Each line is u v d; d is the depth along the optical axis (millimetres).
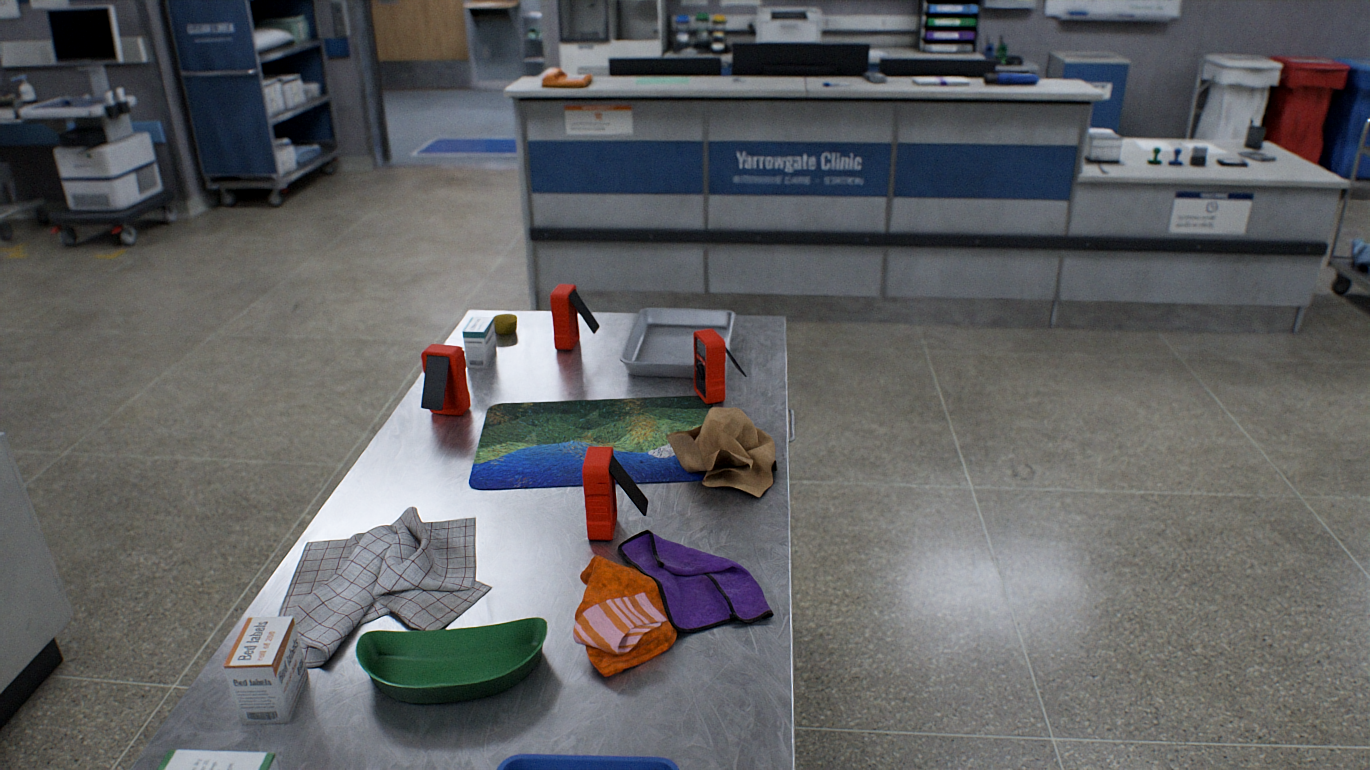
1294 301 4267
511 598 1403
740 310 4563
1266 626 2587
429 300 4883
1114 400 3800
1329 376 3963
